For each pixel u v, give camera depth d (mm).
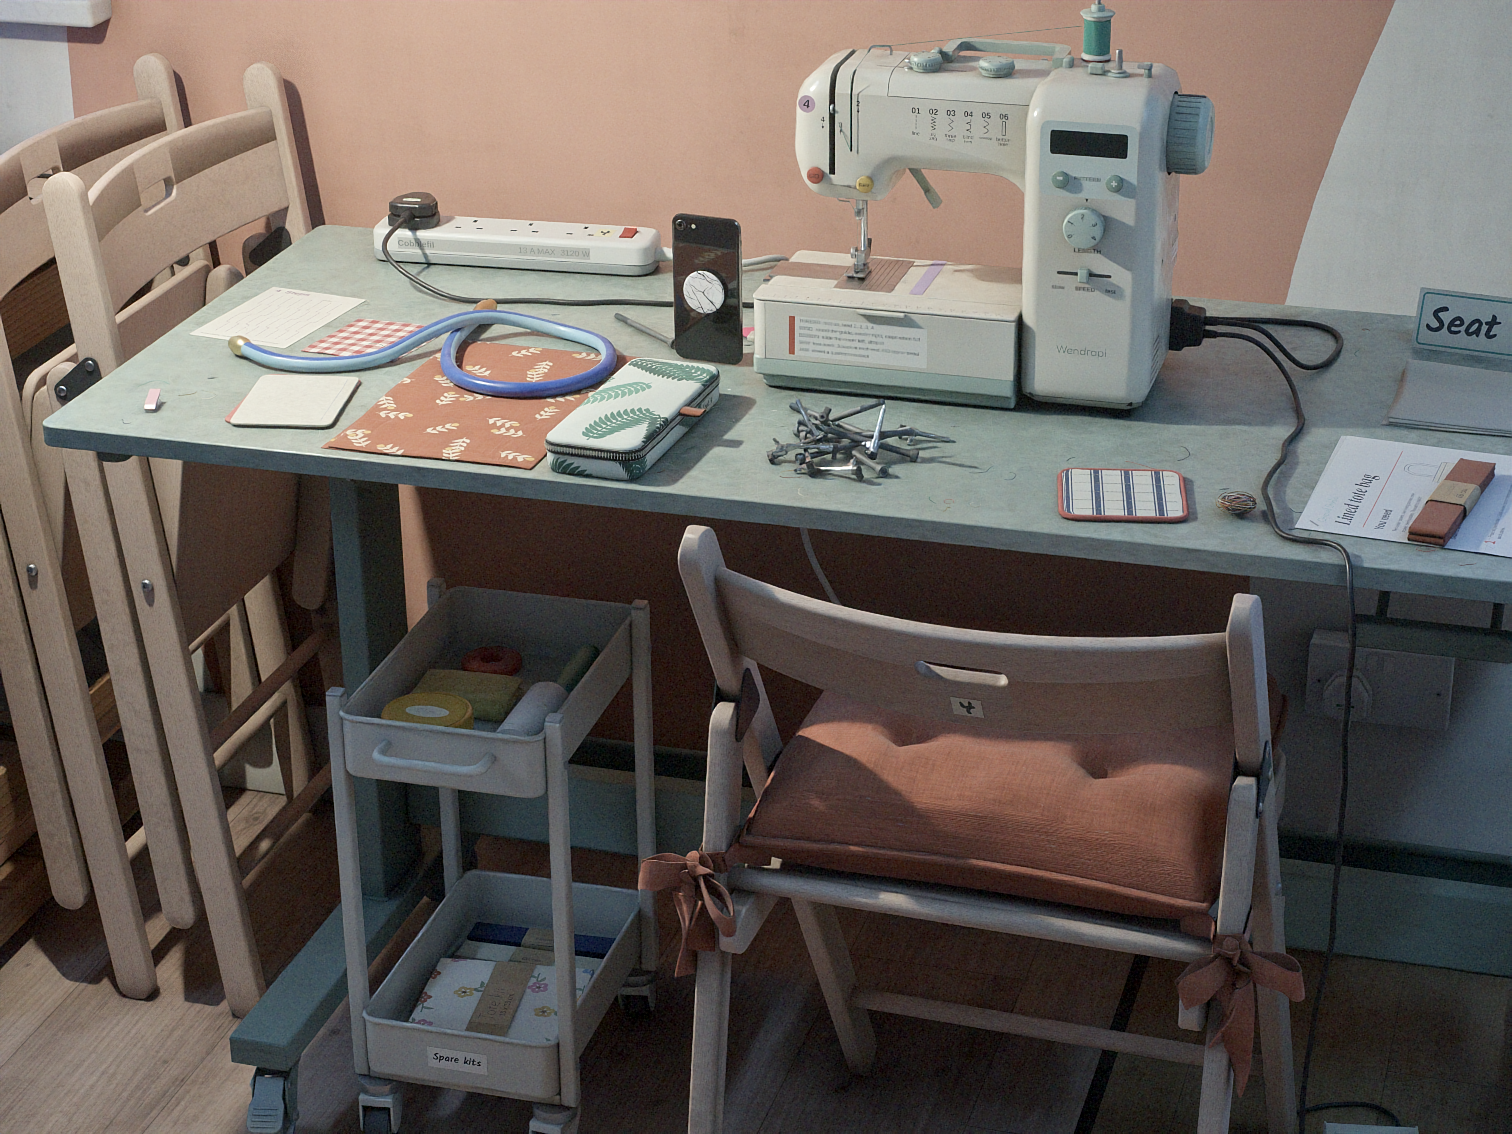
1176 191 2592
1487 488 2419
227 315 2841
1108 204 2487
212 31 3157
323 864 3363
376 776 2696
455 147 3129
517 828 3031
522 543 3298
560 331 2765
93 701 3257
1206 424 2558
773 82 2999
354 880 2766
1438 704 3022
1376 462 2472
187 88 3192
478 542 3314
